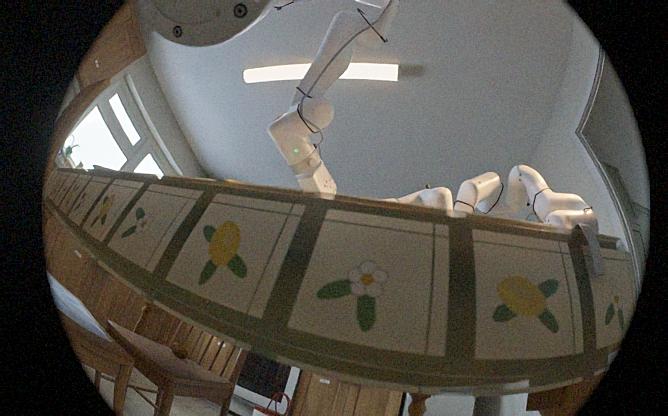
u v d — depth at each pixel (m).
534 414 0.820
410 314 0.126
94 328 0.349
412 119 1.879
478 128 1.763
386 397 1.516
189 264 0.156
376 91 1.765
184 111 2.297
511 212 0.766
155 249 0.166
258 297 0.140
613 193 0.773
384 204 0.190
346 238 0.162
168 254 0.221
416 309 0.128
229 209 0.187
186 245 0.167
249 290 0.144
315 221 0.184
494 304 0.123
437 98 1.677
